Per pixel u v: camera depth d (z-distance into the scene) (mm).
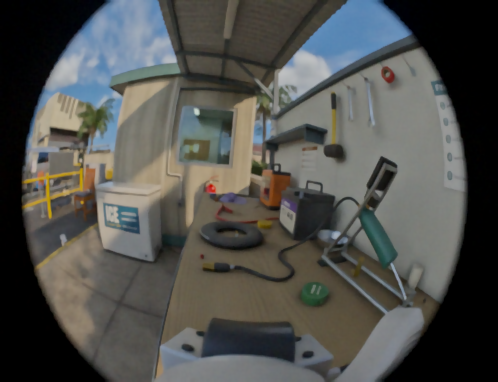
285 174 1120
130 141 2089
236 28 1027
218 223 696
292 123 1275
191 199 2368
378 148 463
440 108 117
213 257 481
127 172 2142
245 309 283
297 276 407
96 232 1988
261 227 779
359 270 362
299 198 639
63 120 6485
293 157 1257
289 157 1331
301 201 644
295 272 428
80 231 1749
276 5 642
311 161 993
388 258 240
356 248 559
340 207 706
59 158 1820
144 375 372
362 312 221
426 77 129
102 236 1600
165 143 2200
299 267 454
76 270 929
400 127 331
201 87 2124
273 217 934
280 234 719
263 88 1581
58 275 615
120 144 2057
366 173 540
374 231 307
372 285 304
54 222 1429
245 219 895
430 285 138
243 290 345
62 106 5626
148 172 2210
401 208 347
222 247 542
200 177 2351
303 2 526
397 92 300
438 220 171
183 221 2386
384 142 427
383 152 438
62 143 7137
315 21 693
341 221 688
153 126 2133
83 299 664
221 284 359
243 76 2000
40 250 587
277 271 434
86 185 2526
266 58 1478
